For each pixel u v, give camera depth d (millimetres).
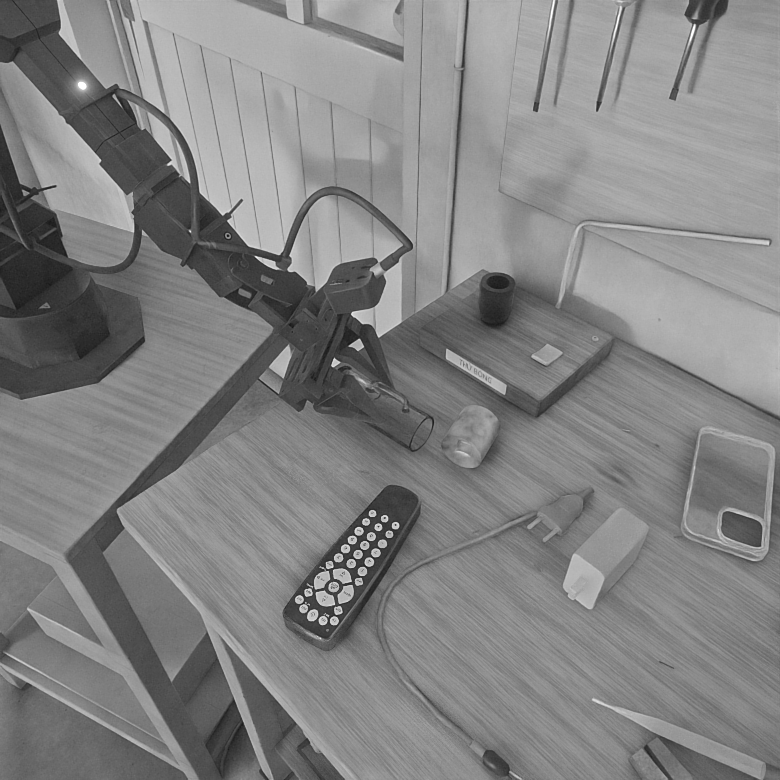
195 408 798
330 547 635
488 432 712
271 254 638
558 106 754
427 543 662
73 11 1508
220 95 1471
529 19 727
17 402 807
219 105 1494
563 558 650
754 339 752
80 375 825
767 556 652
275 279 653
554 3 666
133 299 929
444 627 602
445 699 560
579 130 751
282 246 1610
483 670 576
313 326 666
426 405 792
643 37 656
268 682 573
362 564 621
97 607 737
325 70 1183
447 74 860
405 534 653
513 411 784
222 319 913
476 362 800
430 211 1007
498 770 513
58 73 580
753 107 620
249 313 922
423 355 852
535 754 531
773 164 632
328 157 1317
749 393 789
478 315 860
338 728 545
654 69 663
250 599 622
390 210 1266
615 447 746
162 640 1168
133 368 847
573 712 553
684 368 834
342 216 1381
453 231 994
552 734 541
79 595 730
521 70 764
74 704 1210
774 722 548
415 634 598
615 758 529
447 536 667
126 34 1596
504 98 819
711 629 601
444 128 907
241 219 1683
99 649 1176
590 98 723
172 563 649
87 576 706
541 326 844
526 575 638
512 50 780
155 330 898
